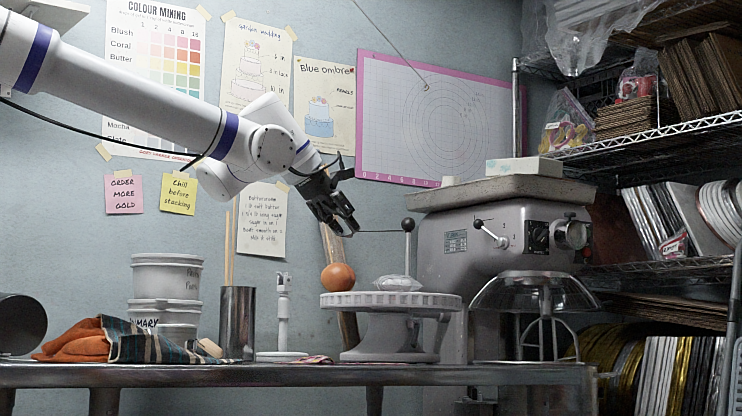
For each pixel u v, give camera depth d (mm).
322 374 1812
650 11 2832
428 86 3114
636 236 3103
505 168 2733
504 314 2902
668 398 2691
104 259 2478
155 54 2617
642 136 2895
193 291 2359
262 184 2758
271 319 2727
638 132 2850
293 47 2871
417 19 3151
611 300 2658
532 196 2638
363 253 2928
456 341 2815
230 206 2696
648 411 2741
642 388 2762
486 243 2696
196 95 2674
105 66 1804
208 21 2723
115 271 2490
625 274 3153
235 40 2762
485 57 3301
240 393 2648
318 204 2208
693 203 2828
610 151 3081
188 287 2344
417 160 3079
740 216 2574
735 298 2457
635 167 3335
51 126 2440
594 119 3230
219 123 1894
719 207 2629
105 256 2480
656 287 3374
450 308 2396
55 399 2369
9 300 1955
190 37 2684
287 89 2840
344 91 2954
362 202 2947
